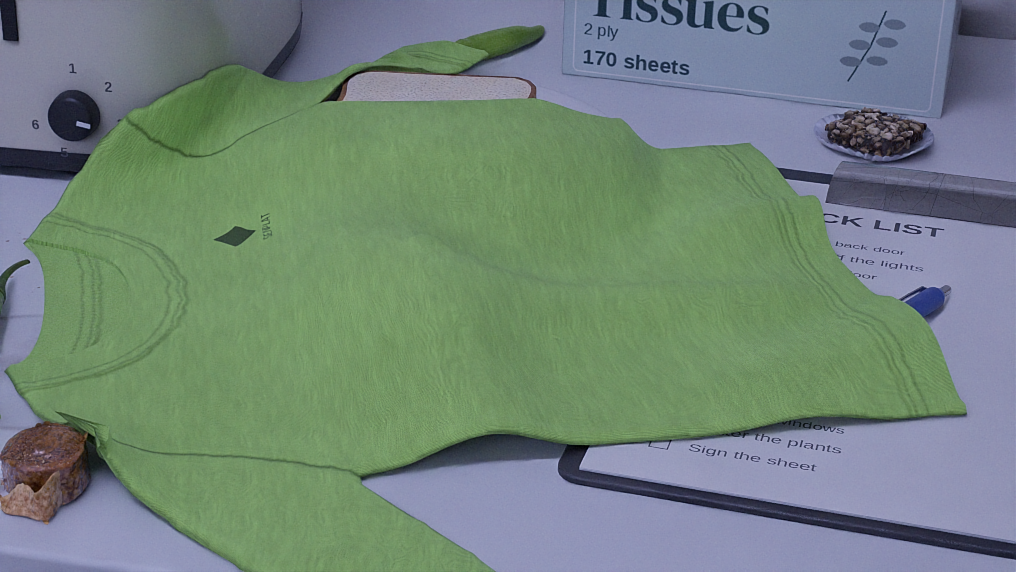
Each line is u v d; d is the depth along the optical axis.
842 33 1.029
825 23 1.030
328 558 0.635
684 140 0.997
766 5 1.034
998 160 0.983
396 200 0.852
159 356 0.760
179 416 0.719
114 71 0.899
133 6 0.888
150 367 0.751
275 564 0.632
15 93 0.909
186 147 0.920
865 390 0.731
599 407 0.723
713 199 0.899
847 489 0.683
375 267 0.768
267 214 0.868
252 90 0.967
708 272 0.830
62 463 0.663
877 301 0.791
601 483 0.686
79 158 0.918
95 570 0.640
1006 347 0.785
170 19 0.901
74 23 0.890
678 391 0.733
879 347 0.748
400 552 0.638
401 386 0.719
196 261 0.840
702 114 1.033
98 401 0.726
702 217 0.864
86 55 0.896
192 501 0.665
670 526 0.667
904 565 0.648
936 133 1.015
